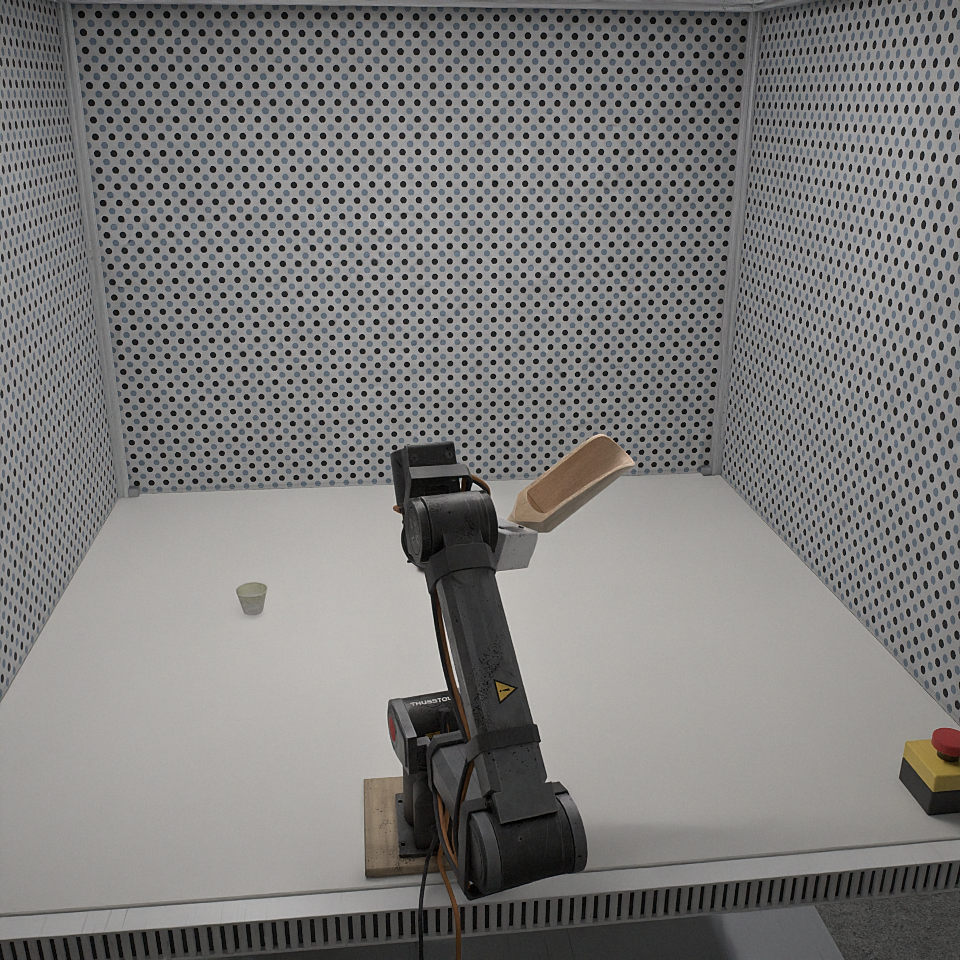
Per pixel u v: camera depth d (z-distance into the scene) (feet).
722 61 6.130
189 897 3.307
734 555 5.813
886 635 4.826
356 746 4.090
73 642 4.849
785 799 3.788
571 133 6.177
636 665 4.684
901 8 4.469
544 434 6.847
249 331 6.371
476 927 3.361
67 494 5.473
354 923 3.283
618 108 6.157
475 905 3.311
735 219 6.417
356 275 6.327
